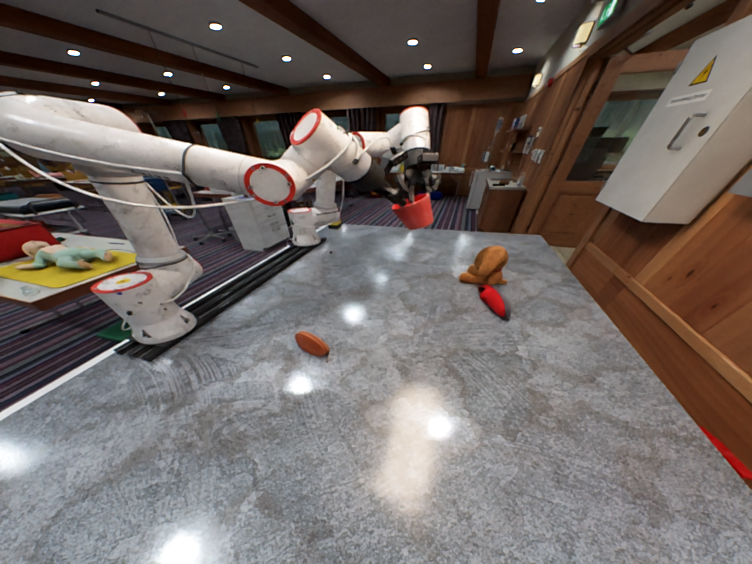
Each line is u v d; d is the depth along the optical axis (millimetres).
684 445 444
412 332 727
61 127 359
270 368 619
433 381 575
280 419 502
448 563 325
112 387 579
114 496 396
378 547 339
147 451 454
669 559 324
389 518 365
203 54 3657
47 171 7591
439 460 431
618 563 322
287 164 420
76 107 434
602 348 655
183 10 2493
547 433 467
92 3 2340
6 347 1729
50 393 568
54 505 387
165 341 678
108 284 591
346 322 774
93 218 5039
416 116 683
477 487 396
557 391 545
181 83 5221
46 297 1075
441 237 1461
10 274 1266
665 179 800
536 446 448
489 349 661
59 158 397
